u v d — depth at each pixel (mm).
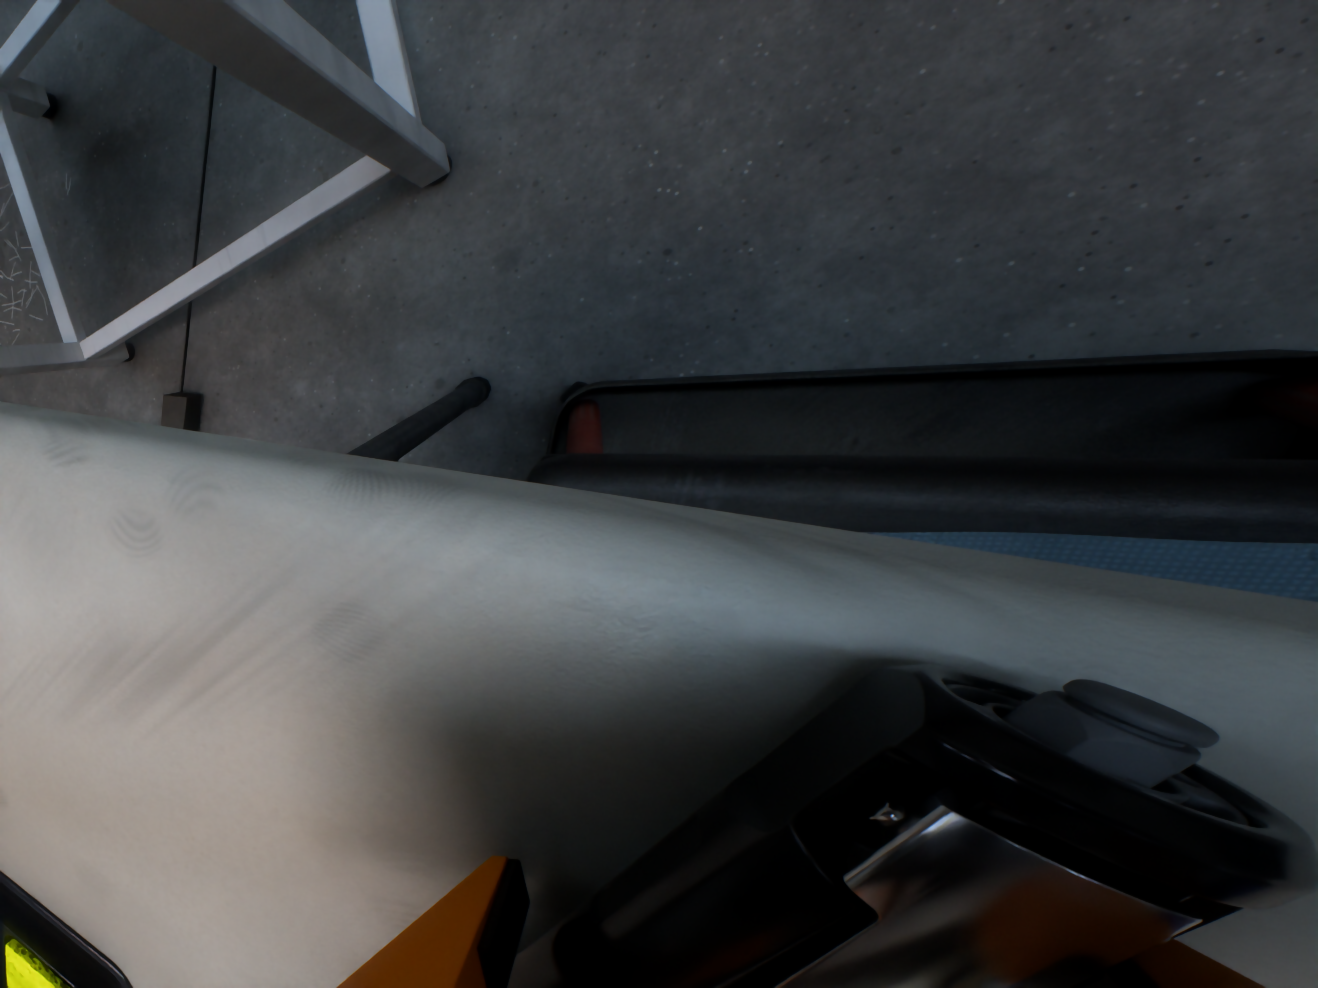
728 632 94
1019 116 436
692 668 98
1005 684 76
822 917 75
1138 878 60
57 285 836
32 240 835
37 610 195
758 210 523
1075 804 60
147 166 831
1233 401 382
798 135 497
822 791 76
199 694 165
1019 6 422
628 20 530
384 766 138
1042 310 457
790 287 527
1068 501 254
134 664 177
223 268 691
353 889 156
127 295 917
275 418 844
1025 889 63
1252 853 56
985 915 65
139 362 945
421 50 619
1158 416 400
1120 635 75
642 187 559
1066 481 255
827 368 530
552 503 112
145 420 975
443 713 126
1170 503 240
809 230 510
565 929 108
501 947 103
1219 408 386
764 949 80
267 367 826
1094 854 60
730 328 556
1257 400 368
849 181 489
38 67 877
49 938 254
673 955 89
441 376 707
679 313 573
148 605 165
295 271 763
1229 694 71
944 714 68
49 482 172
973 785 65
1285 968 74
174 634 163
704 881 86
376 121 455
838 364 525
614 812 113
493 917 106
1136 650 74
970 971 67
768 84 497
